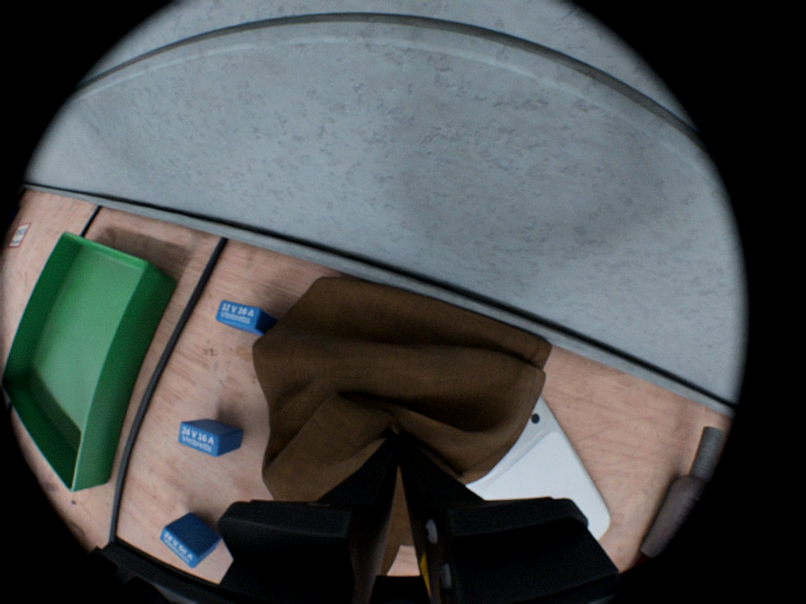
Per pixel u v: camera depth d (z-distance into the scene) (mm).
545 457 119
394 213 114
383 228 128
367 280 164
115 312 160
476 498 54
